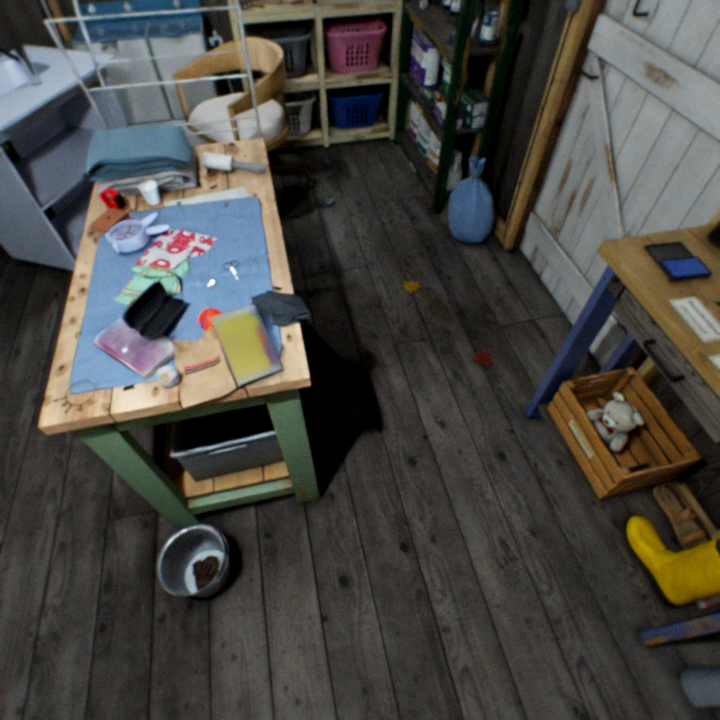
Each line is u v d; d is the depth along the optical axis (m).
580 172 2.078
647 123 1.675
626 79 1.733
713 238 1.305
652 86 1.603
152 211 1.498
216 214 1.483
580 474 1.717
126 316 1.099
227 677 1.452
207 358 1.118
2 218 2.337
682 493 1.775
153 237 1.413
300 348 1.144
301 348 1.144
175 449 1.489
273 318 1.181
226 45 2.635
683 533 1.571
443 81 2.786
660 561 1.435
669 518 1.610
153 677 1.452
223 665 1.471
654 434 1.710
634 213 1.810
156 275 1.279
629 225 1.847
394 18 2.936
